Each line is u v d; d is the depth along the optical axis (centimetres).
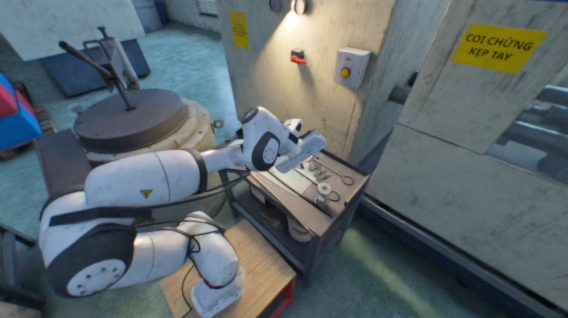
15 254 131.5
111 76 106.7
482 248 88.1
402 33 88.7
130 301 128.6
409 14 84.2
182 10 676.2
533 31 50.4
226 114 284.6
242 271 87.3
